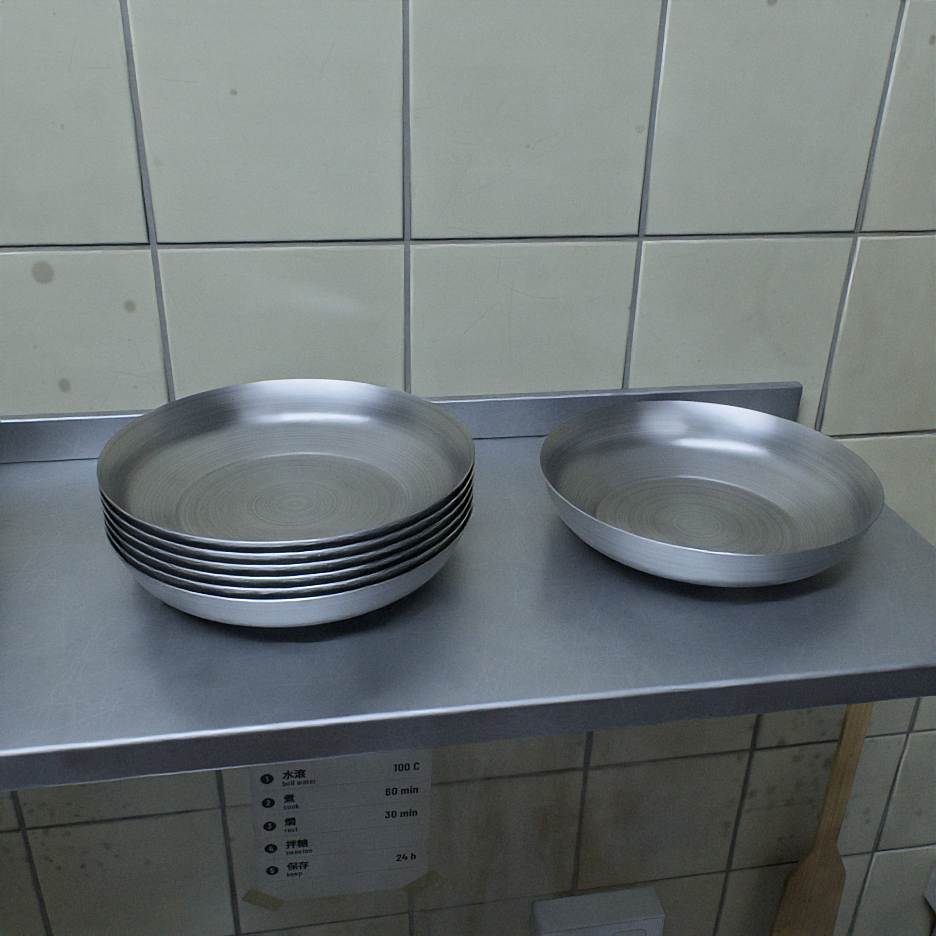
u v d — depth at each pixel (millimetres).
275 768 780
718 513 577
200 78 547
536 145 596
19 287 581
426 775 812
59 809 763
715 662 453
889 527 571
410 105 574
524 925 920
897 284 682
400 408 570
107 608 480
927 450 751
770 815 909
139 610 479
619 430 626
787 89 607
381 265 613
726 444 628
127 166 561
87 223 572
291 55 550
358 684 433
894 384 719
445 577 512
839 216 651
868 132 629
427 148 586
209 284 600
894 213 657
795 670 449
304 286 611
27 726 404
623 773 852
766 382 694
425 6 551
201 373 624
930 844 973
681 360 679
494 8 557
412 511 504
